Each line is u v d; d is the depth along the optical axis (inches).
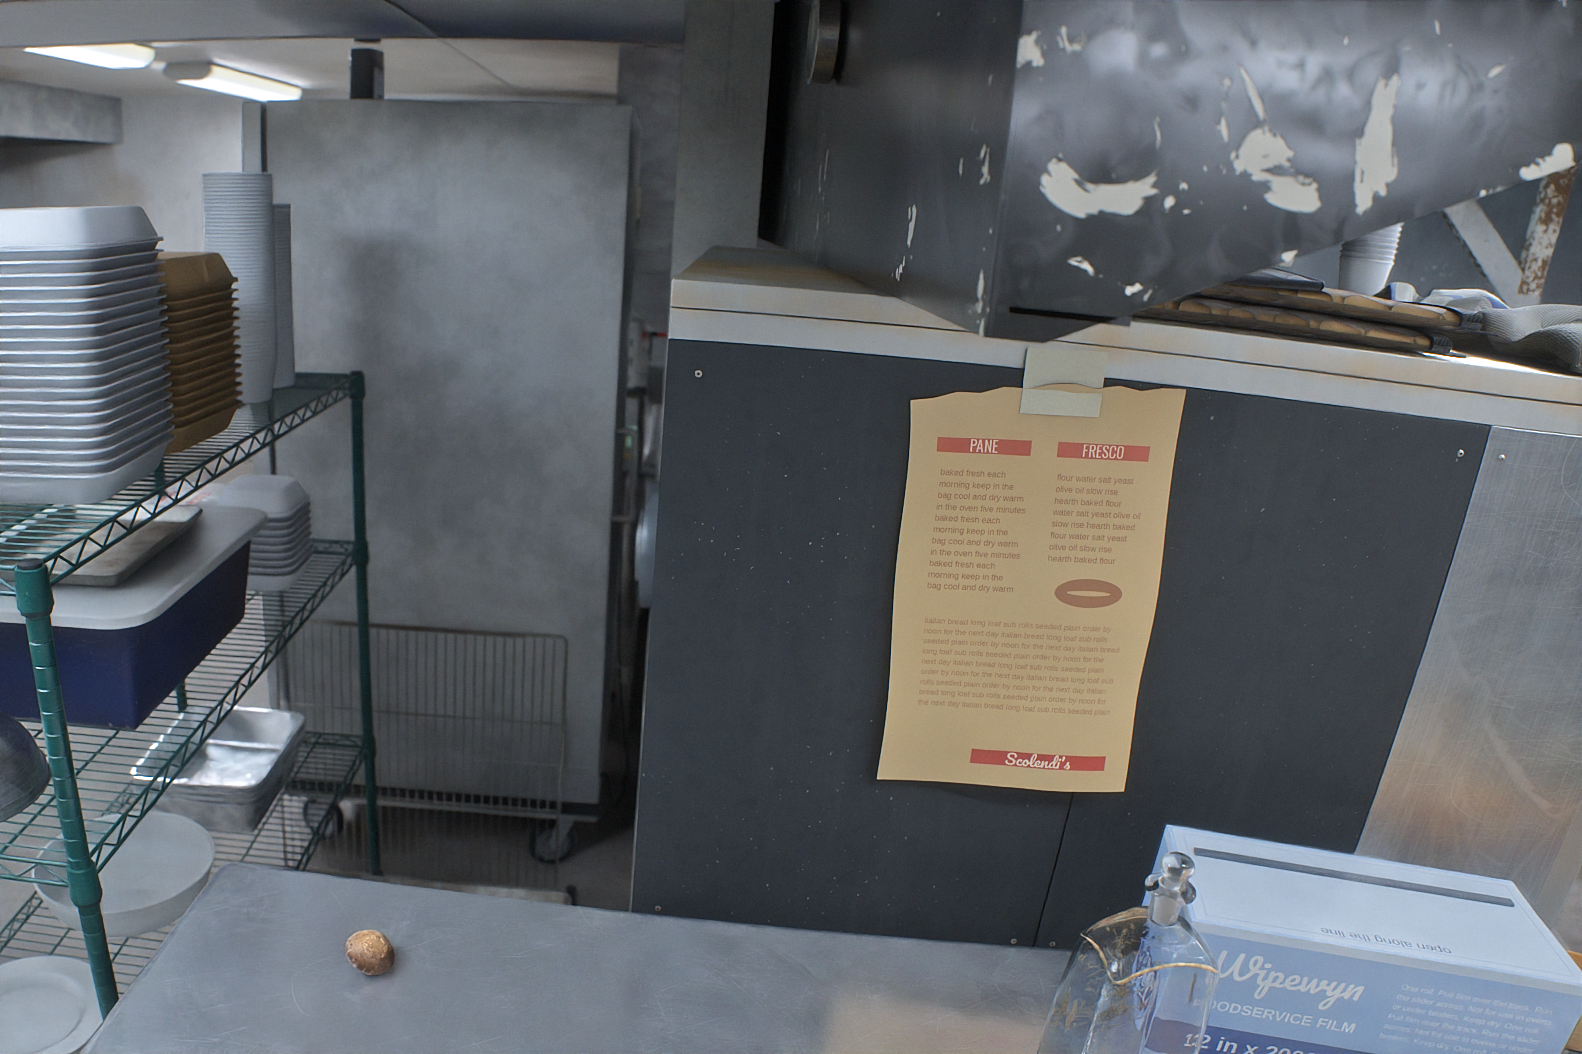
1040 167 22.20
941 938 47.47
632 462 95.42
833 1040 37.94
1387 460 37.70
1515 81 20.75
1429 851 43.19
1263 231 22.33
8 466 46.53
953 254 26.49
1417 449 37.39
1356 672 40.79
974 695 42.74
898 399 39.36
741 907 48.05
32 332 44.33
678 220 75.63
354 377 82.70
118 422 48.05
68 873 44.54
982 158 24.03
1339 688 41.12
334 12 80.56
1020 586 40.99
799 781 45.44
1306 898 35.49
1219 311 37.94
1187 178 22.05
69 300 43.61
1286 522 39.06
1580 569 38.08
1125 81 21.41
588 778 103.84
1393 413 37.08
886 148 35.60
